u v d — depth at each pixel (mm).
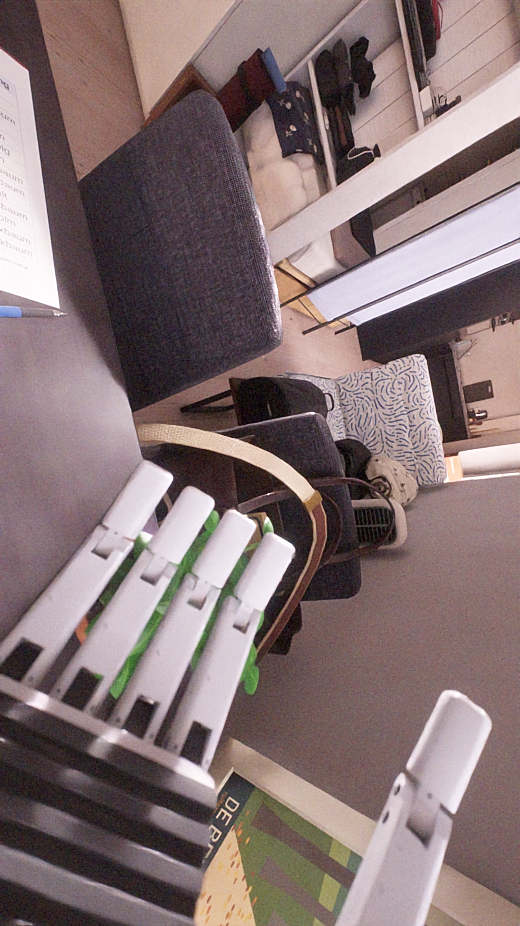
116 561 120
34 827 67
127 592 116
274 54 1380
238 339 563
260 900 318
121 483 408
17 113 370
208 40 1289
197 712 107
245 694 652
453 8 1279
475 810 387
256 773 433
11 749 74
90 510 372
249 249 528
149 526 431
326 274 2181
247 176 524
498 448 3291
